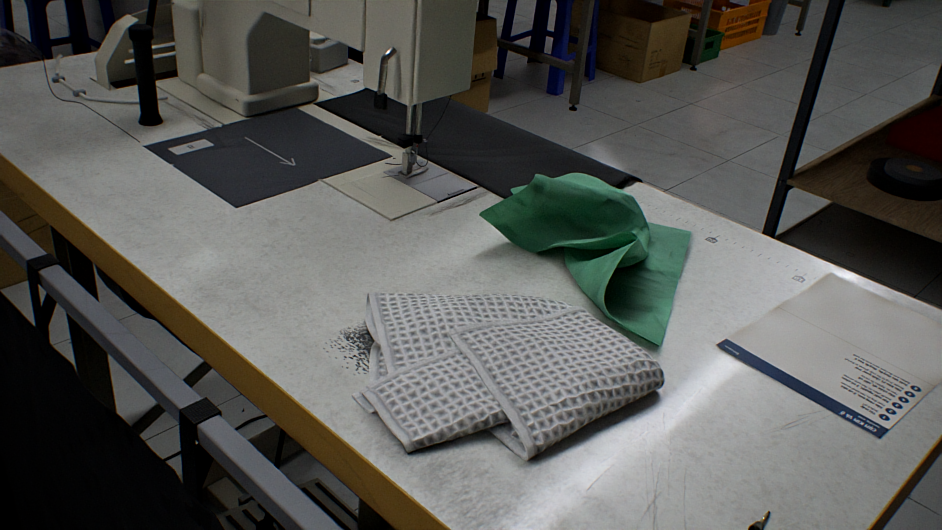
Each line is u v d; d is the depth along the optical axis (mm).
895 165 2435
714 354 750
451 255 864
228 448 637
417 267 839
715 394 702
